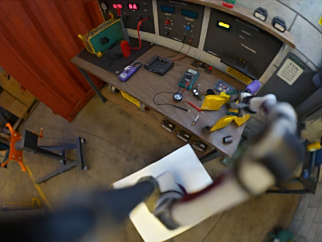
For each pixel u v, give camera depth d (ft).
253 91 1.850
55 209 0.175
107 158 5.168
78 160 4.706
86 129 5.772
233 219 3.758
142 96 2.740
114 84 2.948
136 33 3.515
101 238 0.227
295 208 3.209
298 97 2.036
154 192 1.375
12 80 4.441
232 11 1.366
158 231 1.657
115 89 5.300
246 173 0.447
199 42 2.617
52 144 5.597
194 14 2.031
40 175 4.945
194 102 2.594
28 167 5.131
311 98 1.397
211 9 1.737
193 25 2.301
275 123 0.392
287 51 1.581
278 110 0.525
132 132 5.543
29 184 4.729
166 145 5.219
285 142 0.318
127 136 5.488
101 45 3.269
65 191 4.635
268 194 3.894
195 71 2.761
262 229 3.272
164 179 1.449
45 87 3.879
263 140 0.399
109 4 2.824
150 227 1.694
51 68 3.759
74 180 4.838
